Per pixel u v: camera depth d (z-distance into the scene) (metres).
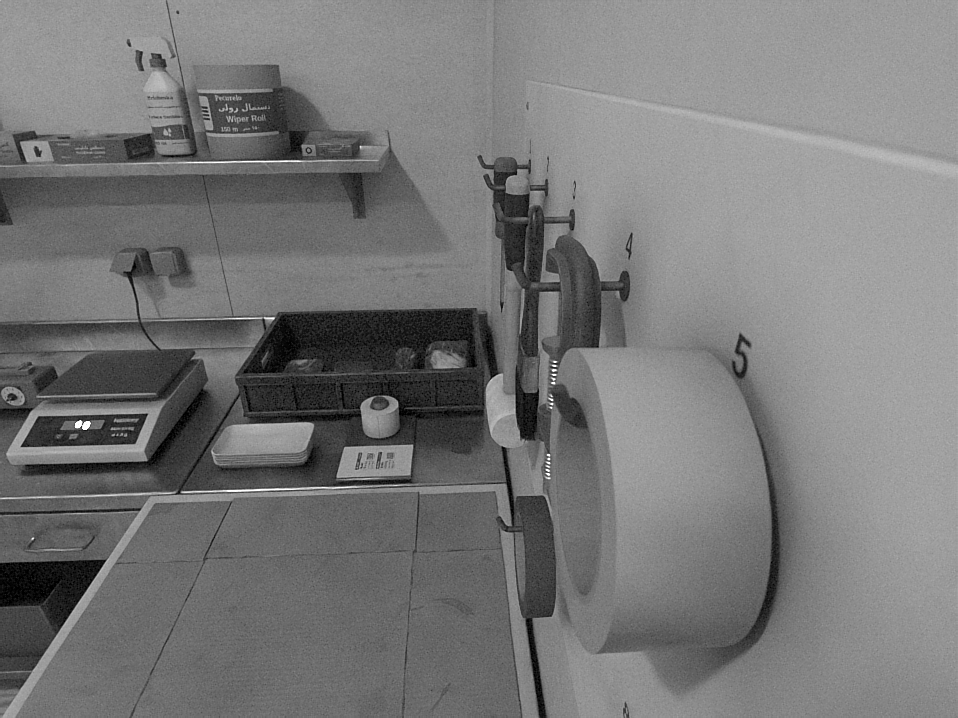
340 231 1.639
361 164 1.311
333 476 1.208
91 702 0.766
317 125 1.503
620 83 0.374
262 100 1.282
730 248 0.206
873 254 0.135
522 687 0.798
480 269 1.711
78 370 1.382
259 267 1.673
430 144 1.544
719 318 0.217
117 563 0.986
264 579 0.959
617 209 0.347
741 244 0.198
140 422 1.259
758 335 0.189
